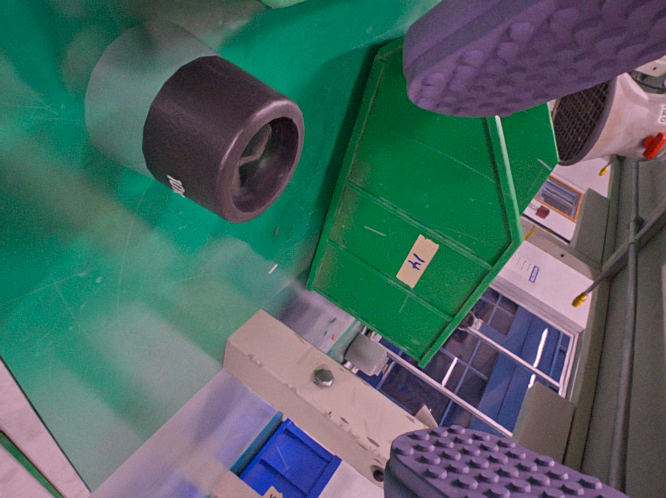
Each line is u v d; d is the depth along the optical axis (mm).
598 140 558
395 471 67
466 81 64
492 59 56
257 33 144
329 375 282
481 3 50
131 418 231
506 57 55
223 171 97
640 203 1267
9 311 119
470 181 239
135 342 191
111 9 95
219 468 519
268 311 330
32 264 118
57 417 169
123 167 128
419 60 63
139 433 251
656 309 801
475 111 76
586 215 1357
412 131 242
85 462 211
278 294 327
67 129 104
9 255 109
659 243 966
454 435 77
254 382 299
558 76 58
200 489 495
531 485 58
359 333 1025
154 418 258
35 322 131
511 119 337
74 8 89
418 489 61
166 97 98
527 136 337
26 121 93
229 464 561
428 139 239
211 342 268
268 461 683
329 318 580
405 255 293
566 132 637
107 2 94
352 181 283
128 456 255
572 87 62
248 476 666
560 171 8193
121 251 149
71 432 184
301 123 114
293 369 284
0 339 121
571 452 733
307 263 345
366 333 1218
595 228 1314
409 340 336
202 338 252
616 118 543
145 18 104
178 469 369
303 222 285
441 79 62
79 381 170
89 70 99
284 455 702
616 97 531
